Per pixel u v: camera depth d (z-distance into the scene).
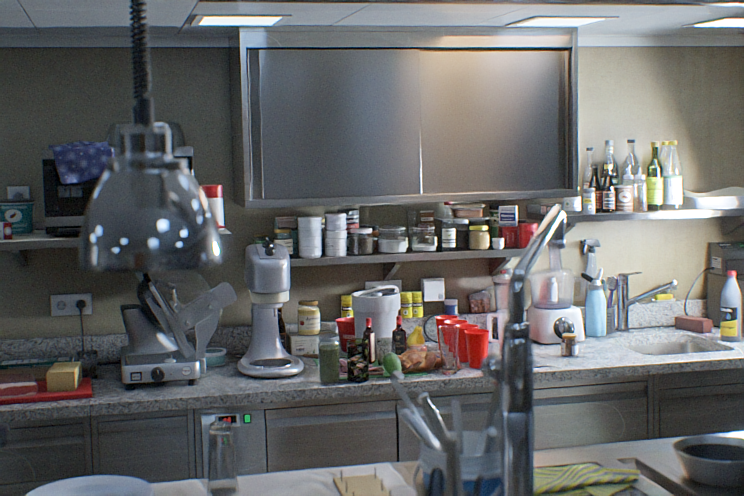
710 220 4.972
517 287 2.173
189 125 4.408
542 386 4.084
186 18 3.770
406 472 2.857
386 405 3.949
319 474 2.849
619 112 4.823
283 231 4.309
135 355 4.041
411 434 3.981
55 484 2.675
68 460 3.711
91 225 1.963
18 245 3.822
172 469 3.794
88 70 4.300
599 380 4.134
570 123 4.376
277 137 4.095
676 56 4.860
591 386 4.125
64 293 4.358
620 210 4.594
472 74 4.273
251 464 3.856
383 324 4.253
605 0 3.523
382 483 2.666
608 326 4.759
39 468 3.692
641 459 2.854
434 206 4.671
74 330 4.380
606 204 4.583
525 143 4.349
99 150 3.880
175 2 3.327
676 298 4.970
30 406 3.657
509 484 2.199
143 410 3.713
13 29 4.017
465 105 4.278
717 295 4.809
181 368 3.890
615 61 4.797
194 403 3.750
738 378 4.268
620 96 4.817
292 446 3.884
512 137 4.334
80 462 3.721
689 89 4.889
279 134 4.095
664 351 4.727
